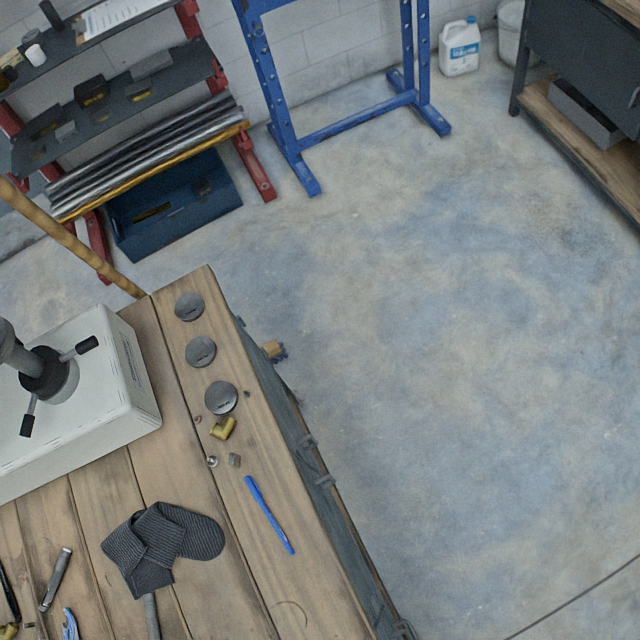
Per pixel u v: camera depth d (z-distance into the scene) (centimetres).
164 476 81.8
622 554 134.3
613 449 148.6
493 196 197.5
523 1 214.7
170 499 79.9
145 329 95.0
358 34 217.3
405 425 165.3
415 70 237.4
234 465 77.7
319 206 209.8
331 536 83.0
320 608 69.0
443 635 134.9
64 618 73.4
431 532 149.1
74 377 76.5
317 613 68.7
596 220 184.8
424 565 145.1
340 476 161.8
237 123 191.5
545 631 129.6
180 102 208.5
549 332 169.6
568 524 141.9
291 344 185.1
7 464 73.5
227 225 214.2
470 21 207.9
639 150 179.2
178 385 88.8
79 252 76.0
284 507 76.5
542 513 145.0
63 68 170.0
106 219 229.9
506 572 139.6
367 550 150.2
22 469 75.0
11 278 226.5
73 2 151.2
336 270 195.1
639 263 173.8
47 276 222.0
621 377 157.8
